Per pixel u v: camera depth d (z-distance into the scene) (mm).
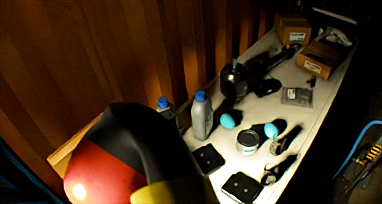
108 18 825
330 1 1789
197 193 235
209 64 1486
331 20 2171
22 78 634
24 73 633
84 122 938
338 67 1314
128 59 983
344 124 2132
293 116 1081
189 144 1025
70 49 749
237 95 1133
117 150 284
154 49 1023
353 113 2215
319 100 1138
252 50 1495
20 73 623
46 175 878
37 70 679
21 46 602
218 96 1221
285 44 1501
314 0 1877
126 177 279
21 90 645
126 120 286
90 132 306
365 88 2456
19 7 569
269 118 1087
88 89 874
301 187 1730
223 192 837
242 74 1076
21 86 640
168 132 290
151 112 317
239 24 1558
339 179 1740
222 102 1188
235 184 846
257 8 1668
